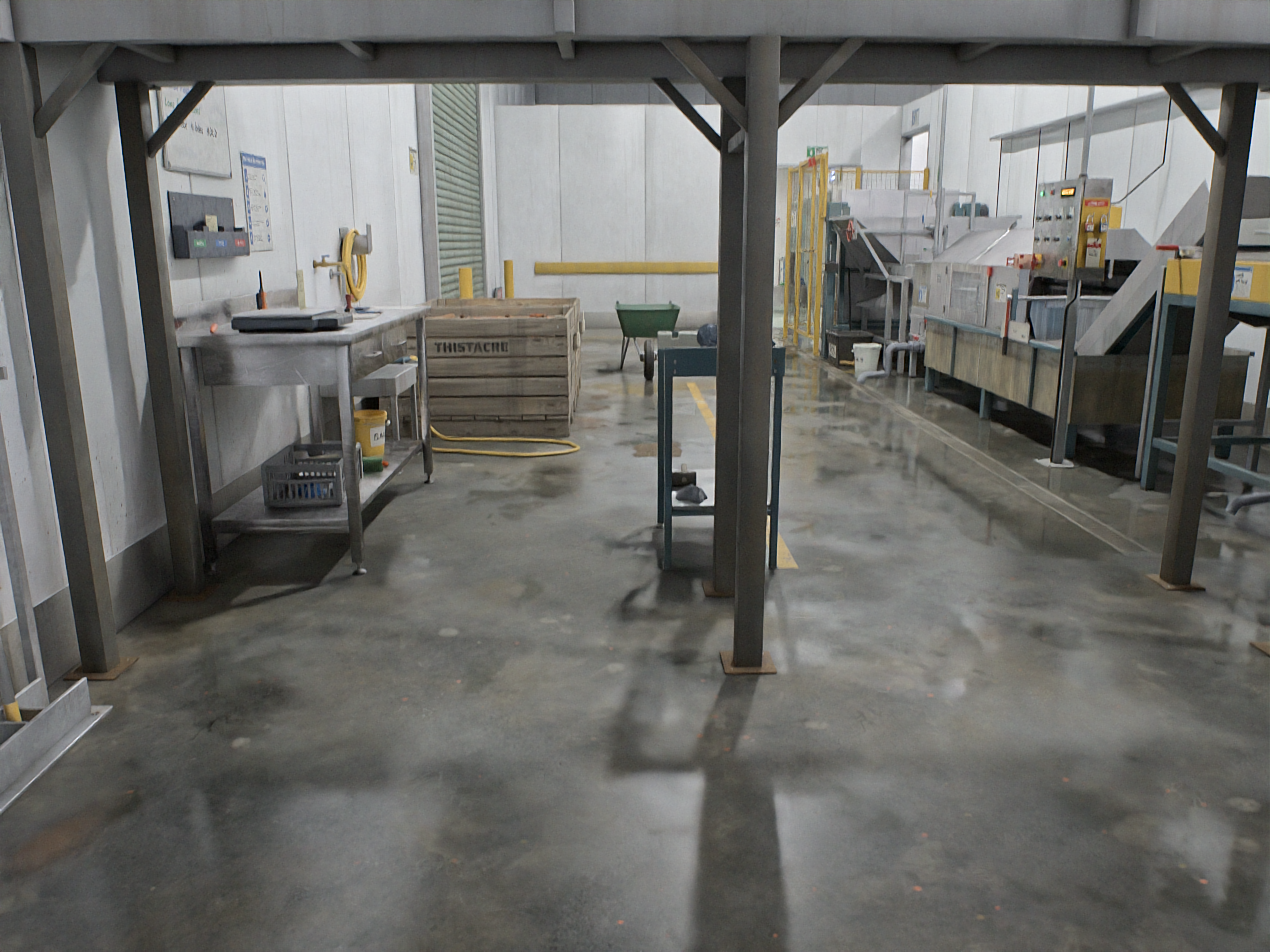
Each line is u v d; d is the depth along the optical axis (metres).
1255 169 5.751
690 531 4.095
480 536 4.036
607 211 13.159
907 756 2.298
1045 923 1.724
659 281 13.405
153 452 3.310
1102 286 6.643
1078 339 6.094
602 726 2.450
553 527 4.160
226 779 2.205
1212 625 3.062
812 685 2.671
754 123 2.412
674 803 2.112
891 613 3.184
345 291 5.431
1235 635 2.982
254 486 4.237
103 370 2.985
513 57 2.952
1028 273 5.958
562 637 3.004
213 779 2.205
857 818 2.051
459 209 9.532
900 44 2.966
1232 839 1.959
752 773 2.230
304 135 4.954
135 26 2.331
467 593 3.382
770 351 2.554
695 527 4.152
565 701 2.585
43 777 2.207
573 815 2.068
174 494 3.249
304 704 2.569
